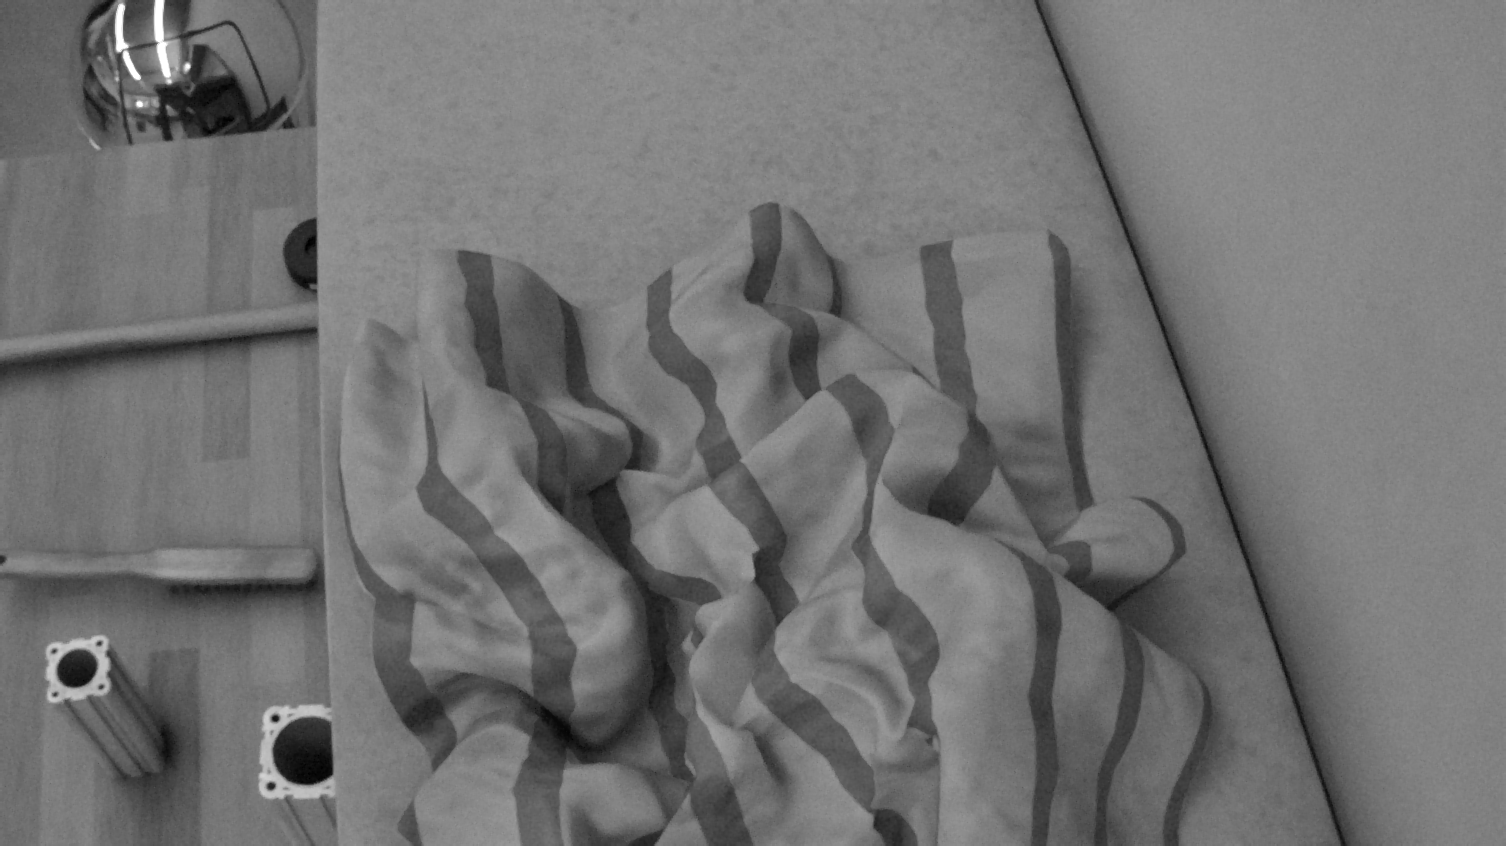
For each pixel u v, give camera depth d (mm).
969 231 501
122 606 1199
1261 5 408
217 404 1306
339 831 381
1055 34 562
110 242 1391
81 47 1804
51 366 1314
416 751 394
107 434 1282
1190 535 446
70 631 1183
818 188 506
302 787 971
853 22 550
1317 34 381
